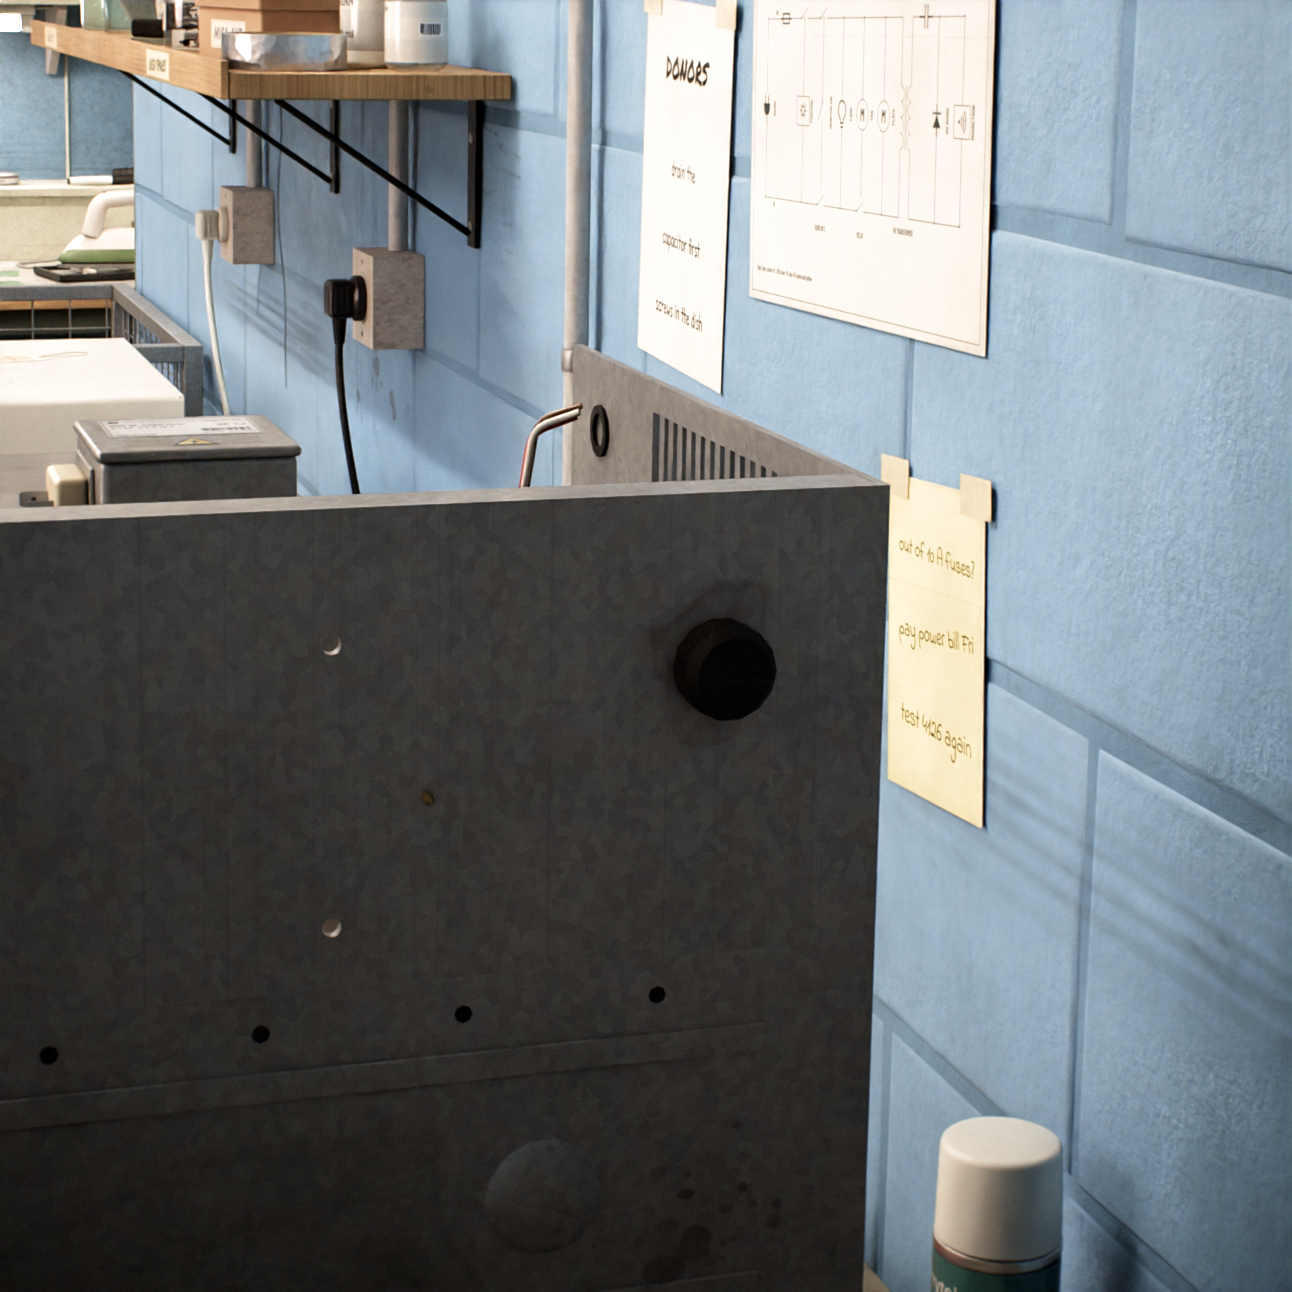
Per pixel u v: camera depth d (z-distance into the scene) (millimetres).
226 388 3147
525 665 697
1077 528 1145
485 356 2045
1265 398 1001
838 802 730
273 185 2826
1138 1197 1114
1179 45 1049
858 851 734
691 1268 740
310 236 2649
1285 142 979
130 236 5125
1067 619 1156
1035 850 1194
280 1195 701
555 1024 716
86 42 2570
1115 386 1109
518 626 694
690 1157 734
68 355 2968
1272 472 998
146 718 669
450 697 692
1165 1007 1087
